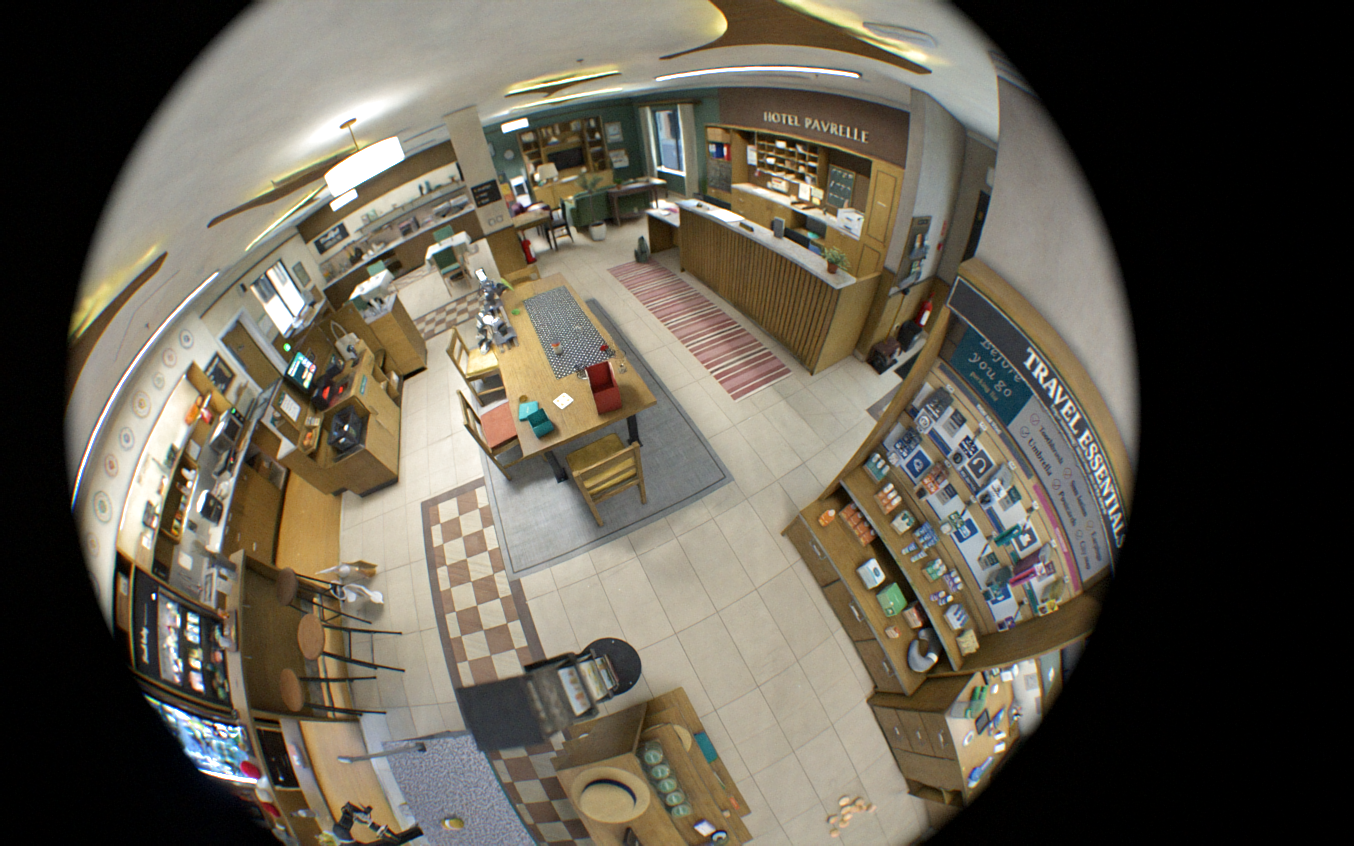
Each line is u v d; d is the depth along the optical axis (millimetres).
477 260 6316
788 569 1885
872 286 2247
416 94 1220
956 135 928
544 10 581
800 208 3716
